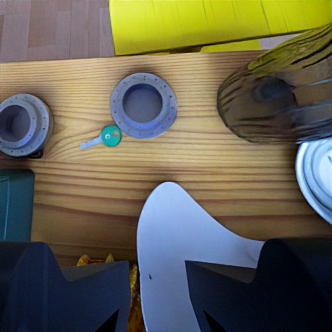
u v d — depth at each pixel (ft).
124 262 0.285
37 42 3.962
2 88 1.180
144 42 1.318
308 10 1.213
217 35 1.260
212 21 1.283
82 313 0.169
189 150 0.970
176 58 1.071
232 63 1.025
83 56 3.762
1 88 1.181
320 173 0.853
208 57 1.048
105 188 0.988
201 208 0.905
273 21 1.229
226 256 0.808
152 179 0.966
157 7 1.356
